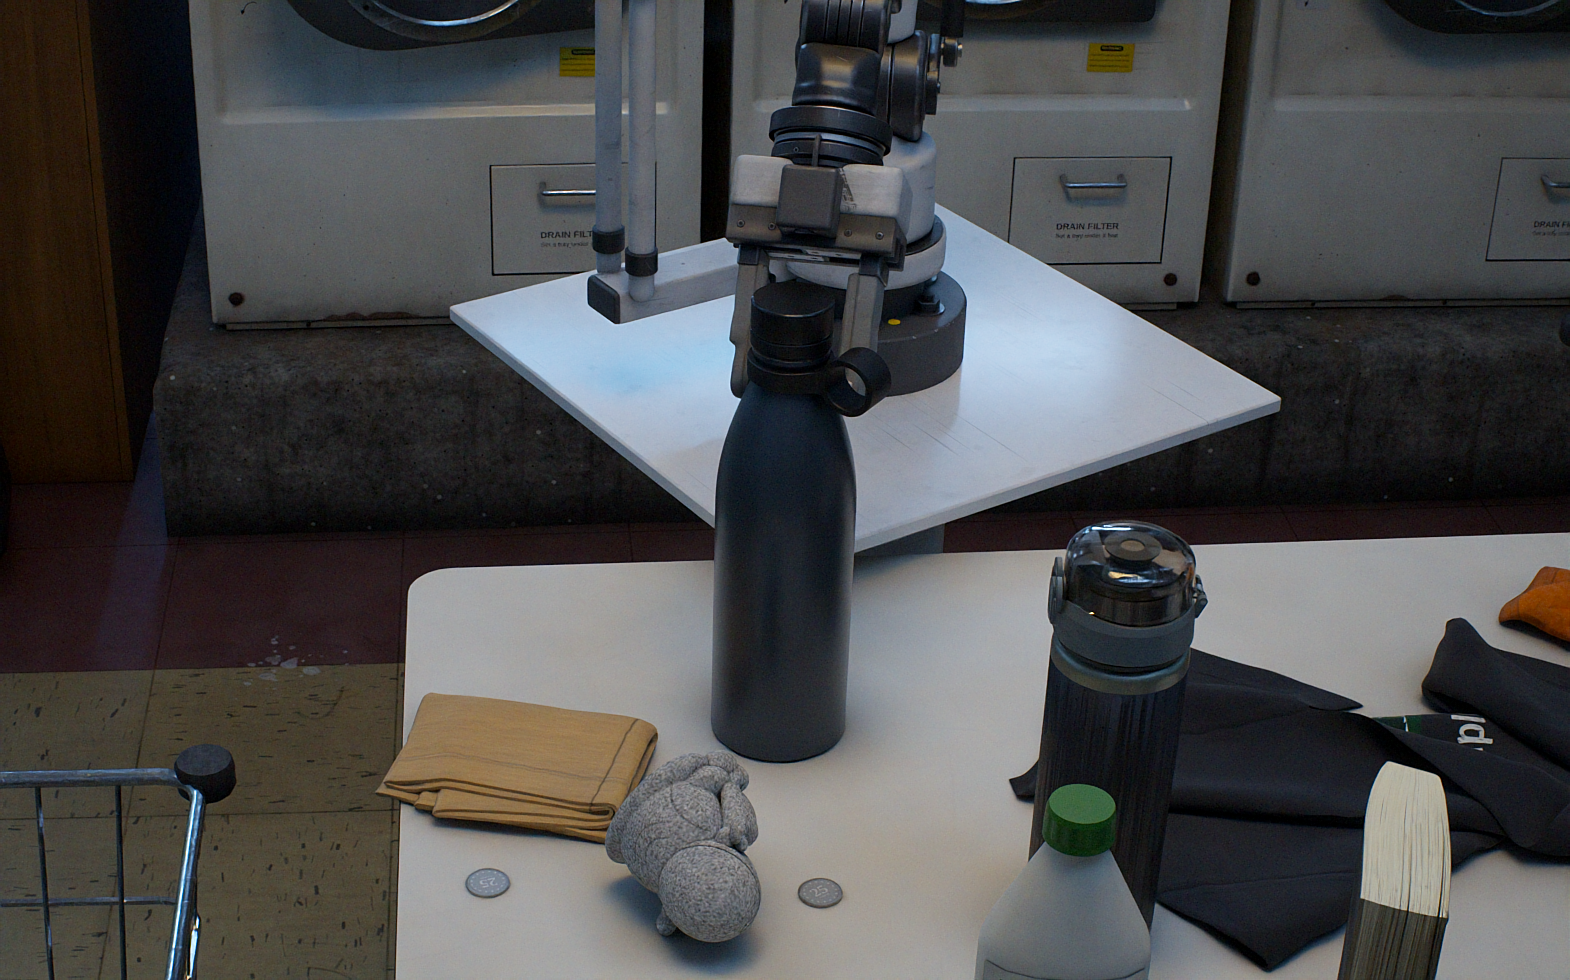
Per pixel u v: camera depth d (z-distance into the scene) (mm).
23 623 3147
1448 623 1536
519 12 3093
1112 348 1866
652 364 1825
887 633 1583
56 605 3187
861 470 1693
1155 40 3272
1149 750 1235
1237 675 1544
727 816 1302
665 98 3251
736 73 3230
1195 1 3249
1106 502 3454
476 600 1607
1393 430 3440
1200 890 1356
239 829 2788
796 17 3212
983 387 1805
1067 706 1233
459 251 3317
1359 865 1116
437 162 3252
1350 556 1677
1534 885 1365
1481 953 1313
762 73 3247
